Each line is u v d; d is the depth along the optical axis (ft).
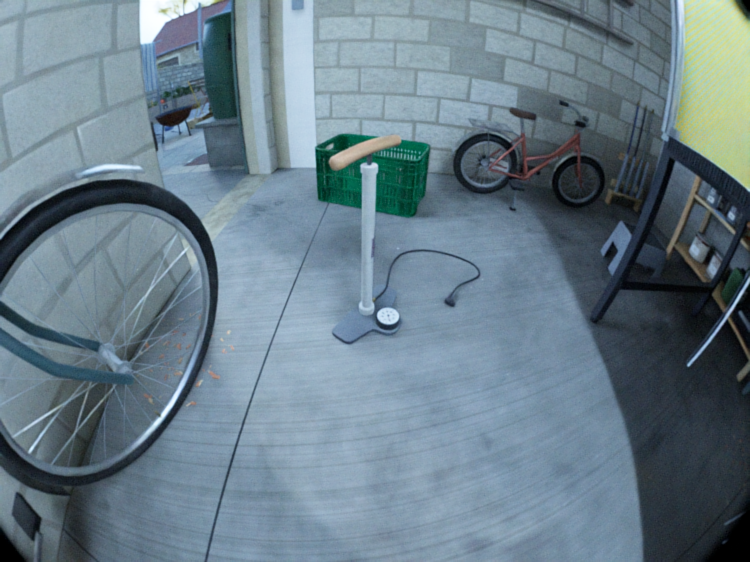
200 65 24.175
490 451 1.952
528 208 5.399
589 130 5.221
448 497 1.673
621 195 5.796
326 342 2.903
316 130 6.196
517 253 4.151
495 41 4.509
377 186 4.774
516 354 2.735
